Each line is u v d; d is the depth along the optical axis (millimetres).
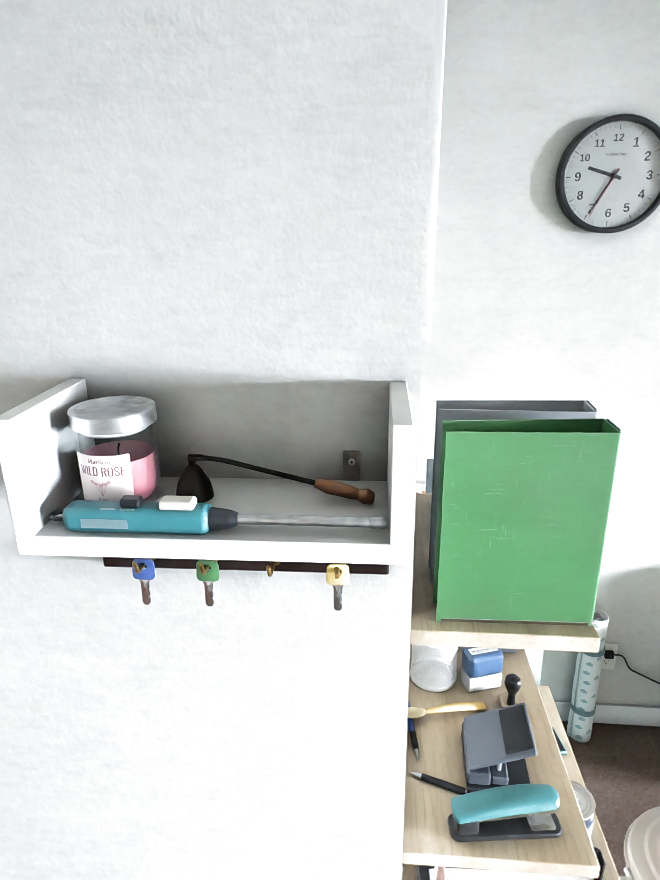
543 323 1926
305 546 488
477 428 677
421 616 726
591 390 1986
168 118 506
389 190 512
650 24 1654
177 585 656
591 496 656
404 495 467
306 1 473
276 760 727
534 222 1831
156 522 494
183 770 742
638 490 2088
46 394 533
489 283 1897
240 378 575
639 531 2138
